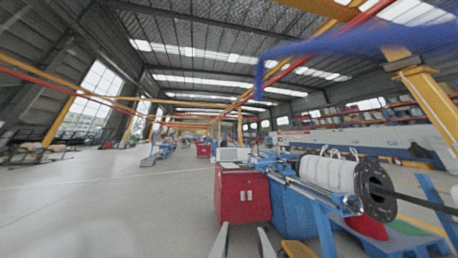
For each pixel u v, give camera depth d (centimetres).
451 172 383.3
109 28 1079.3
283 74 304.7
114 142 765.5
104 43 1039.3
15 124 590.8
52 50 681.0
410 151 513.5
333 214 147.2
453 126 116.5
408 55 148.2
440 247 110.7
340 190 88.1
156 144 512.0
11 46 547.3
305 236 122.2
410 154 513.5
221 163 173.3
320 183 101.6
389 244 106.6
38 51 639.6
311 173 111.7
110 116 1233.7
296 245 103.2
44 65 643.5
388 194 74.9
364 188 79.7
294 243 105.2
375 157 598.6
